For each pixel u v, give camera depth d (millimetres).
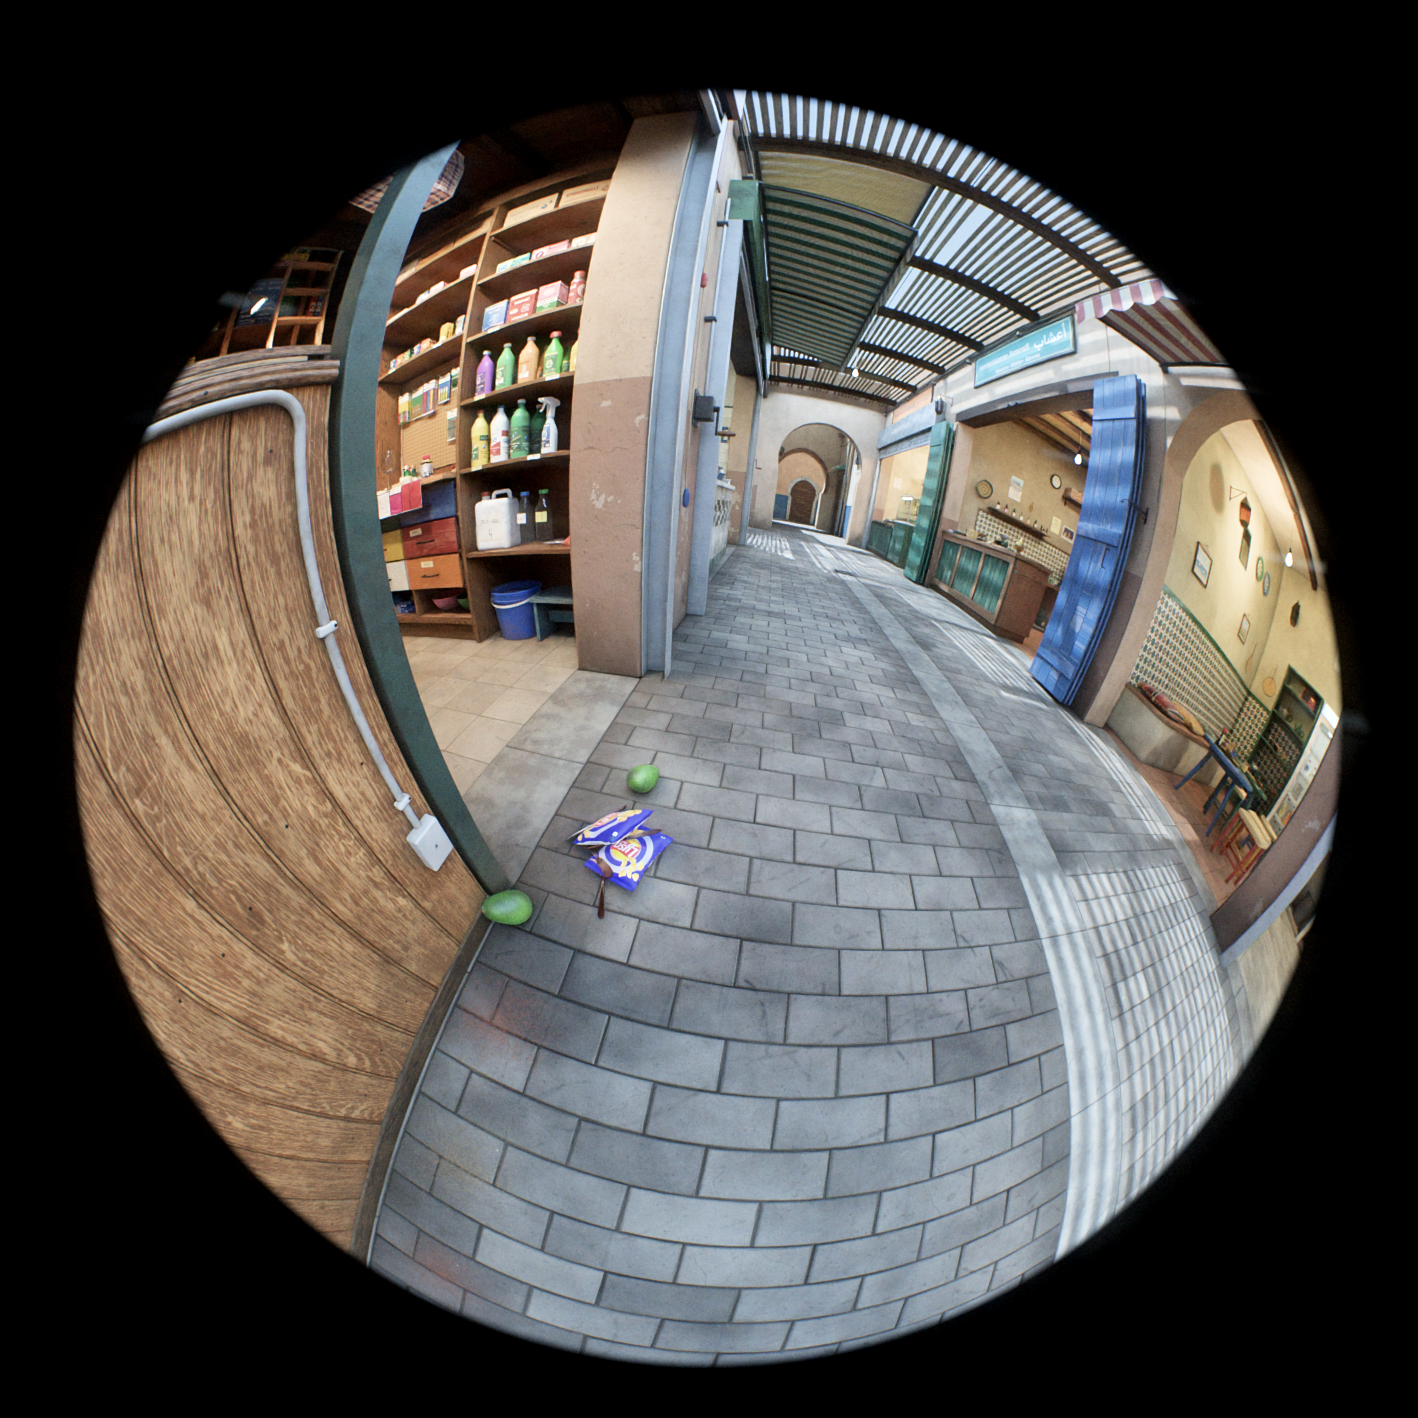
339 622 233
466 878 506
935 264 824
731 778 980
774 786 968
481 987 461
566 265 548
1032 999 432
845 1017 485
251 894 122
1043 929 573
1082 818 883
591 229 451
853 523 7355
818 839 827
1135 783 1074
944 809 925
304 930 180
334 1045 158
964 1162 189
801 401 5852
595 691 1278
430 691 1197
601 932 600
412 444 1226
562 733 1068
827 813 897
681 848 782
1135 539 939
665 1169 259
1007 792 1002
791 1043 453
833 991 529
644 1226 162
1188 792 1009
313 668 211
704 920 645
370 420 165
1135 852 709
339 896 243
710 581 2763
